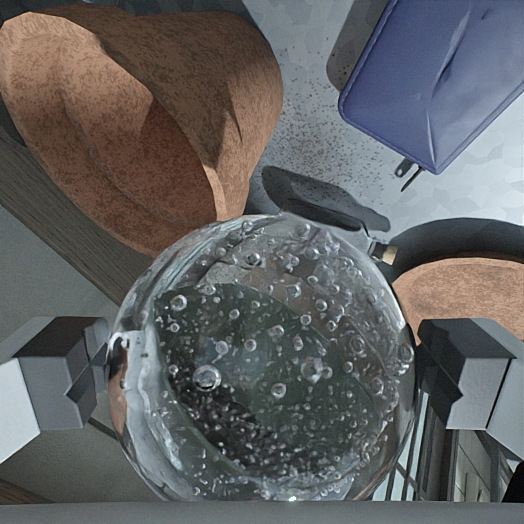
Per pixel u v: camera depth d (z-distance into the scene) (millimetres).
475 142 201
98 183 230
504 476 1763
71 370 61
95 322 70
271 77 206
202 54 156
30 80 171
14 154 335
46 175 353
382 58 171
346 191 269
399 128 192
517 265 223
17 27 134
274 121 224
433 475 1165
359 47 193
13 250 385
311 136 248
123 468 438
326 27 193
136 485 447
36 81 174
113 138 228
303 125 244
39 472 376
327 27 193
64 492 390
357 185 260
